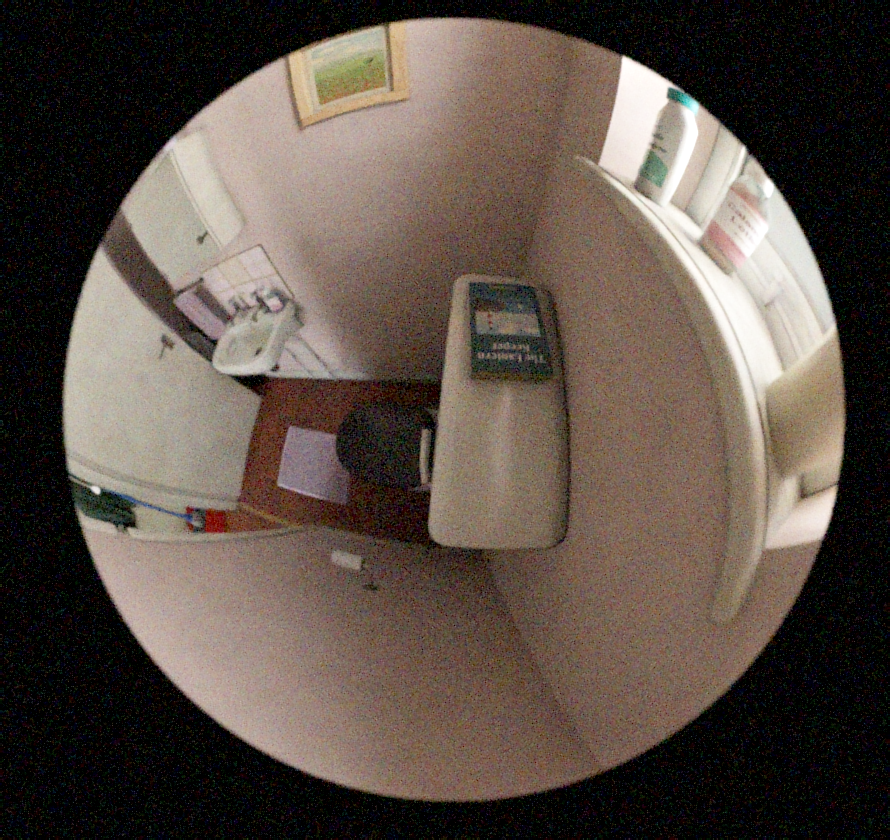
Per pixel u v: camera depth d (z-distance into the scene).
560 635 0.229
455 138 0.309
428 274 0.753
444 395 0.378
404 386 1.570
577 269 0.323
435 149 0.340
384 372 1.486
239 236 0.474
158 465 0.575
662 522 0.136
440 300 0.875
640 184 0.139
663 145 0.065
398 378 1.522
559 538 0.305
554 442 0.350
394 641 0.322
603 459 0.252
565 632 0.221
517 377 0.376
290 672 0.141
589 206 0.243
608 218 0.205
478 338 0.383
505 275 0.728
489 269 0.712
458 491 0.328
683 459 0.128
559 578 0.296
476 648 0.322
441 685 0.203
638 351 0.194
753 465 0.050
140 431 0.456
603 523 0.226
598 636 0.155
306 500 1.315
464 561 1.006
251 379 1.608
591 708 0.081
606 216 0.208
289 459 1.390
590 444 0.289
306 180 0.370
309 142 0.256
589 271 0.284
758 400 0.060
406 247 0.645
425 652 0.298
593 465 0.274
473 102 0.208
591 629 0.173
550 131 0.252
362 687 0.167
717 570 0.063
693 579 0.081
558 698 0.142
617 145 0.132
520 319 0.398
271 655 0.157
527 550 0.474
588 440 0.295
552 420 0.361
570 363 0.369
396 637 0.339
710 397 0.104
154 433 0.562
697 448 0.114
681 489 0.124
